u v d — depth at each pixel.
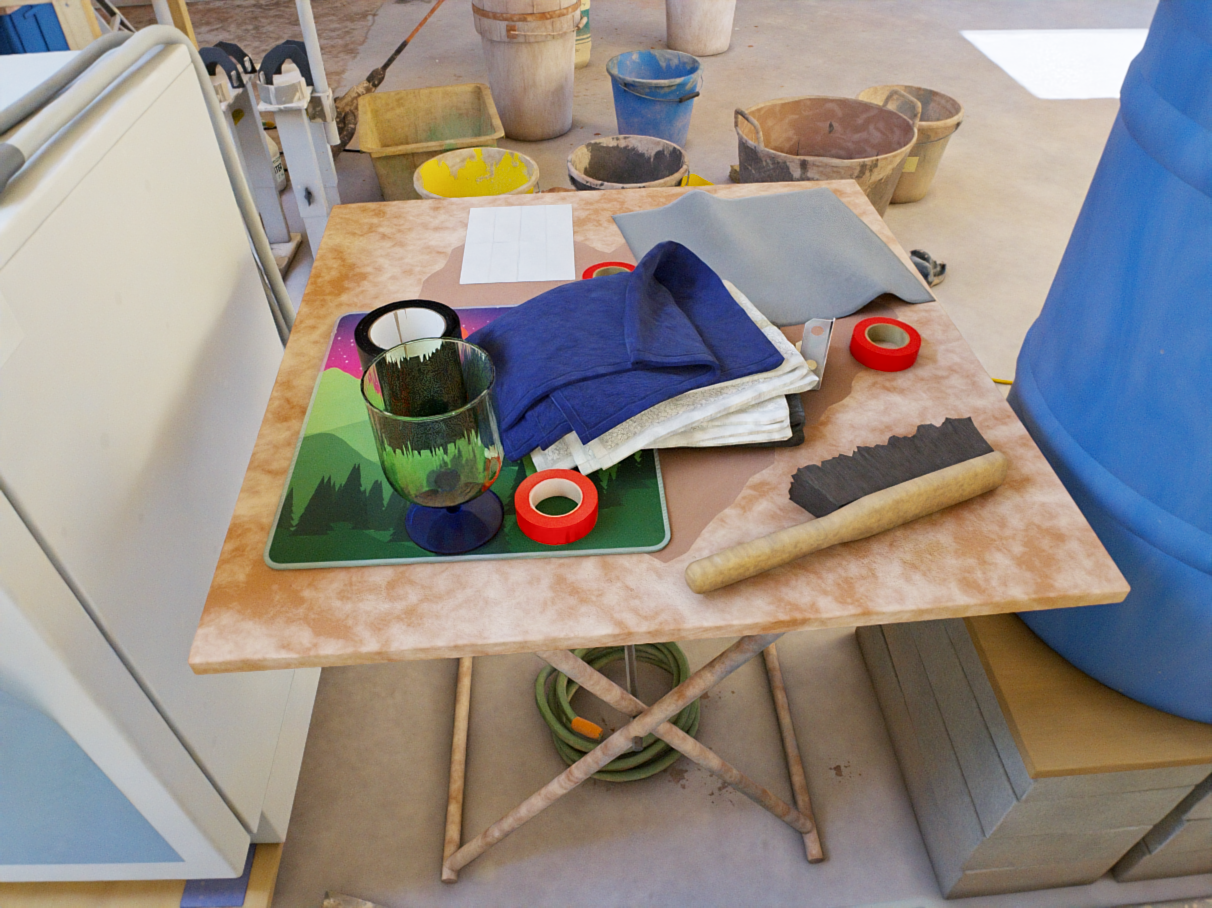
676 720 1.236
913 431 0.732
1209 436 0.645
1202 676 0.767
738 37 3.748
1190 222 0.606
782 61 3.506
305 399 0.775
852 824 1.179
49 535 0.617
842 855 1.148
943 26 3.873
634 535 0.644
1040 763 0.805
